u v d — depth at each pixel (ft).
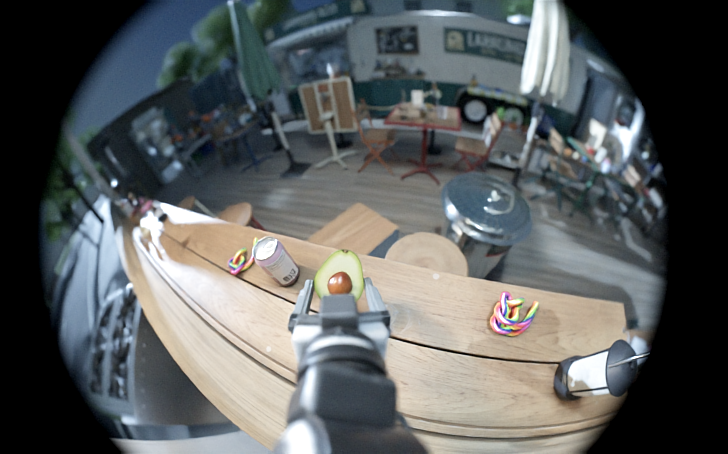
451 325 1.046
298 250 1.606
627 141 3.243
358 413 0.280
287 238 1.713
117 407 0.832
